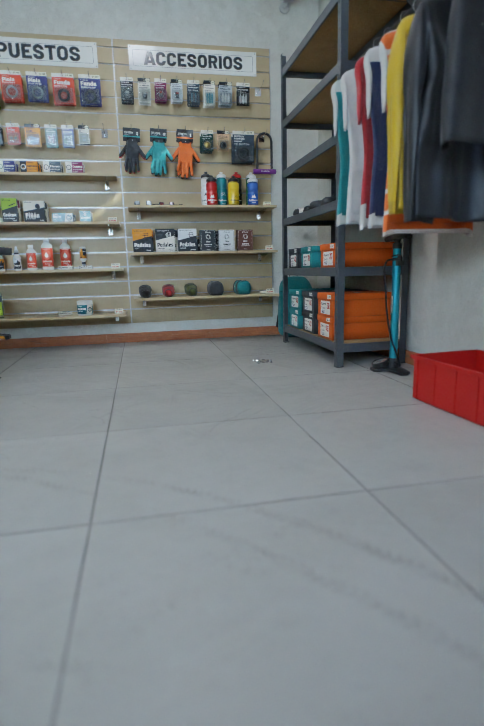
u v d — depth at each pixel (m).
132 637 0.691
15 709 0.581
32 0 3.074
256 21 3.363
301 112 2.926
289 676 0.618
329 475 1.210
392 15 2.419
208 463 1.304
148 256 3.491
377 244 2.521
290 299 3.262
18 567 0.863
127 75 3.247
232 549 0.901
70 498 1.122
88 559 0.881
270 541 0.924
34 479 1.231
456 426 1.549
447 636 0.678
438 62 1.425
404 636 0.680
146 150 3.357
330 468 1.251
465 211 1.595
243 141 3.380
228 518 1.014
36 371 2.596
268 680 0.613
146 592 0.787
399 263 2.252
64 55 3.148
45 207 3.210
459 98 1.355
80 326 3.503
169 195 3.442
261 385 2.158
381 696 0.586
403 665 0.630
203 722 0.558
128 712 0.573
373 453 1.344
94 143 3.283
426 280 2.357
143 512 1.048
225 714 0.567
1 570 0.855
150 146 3.367
